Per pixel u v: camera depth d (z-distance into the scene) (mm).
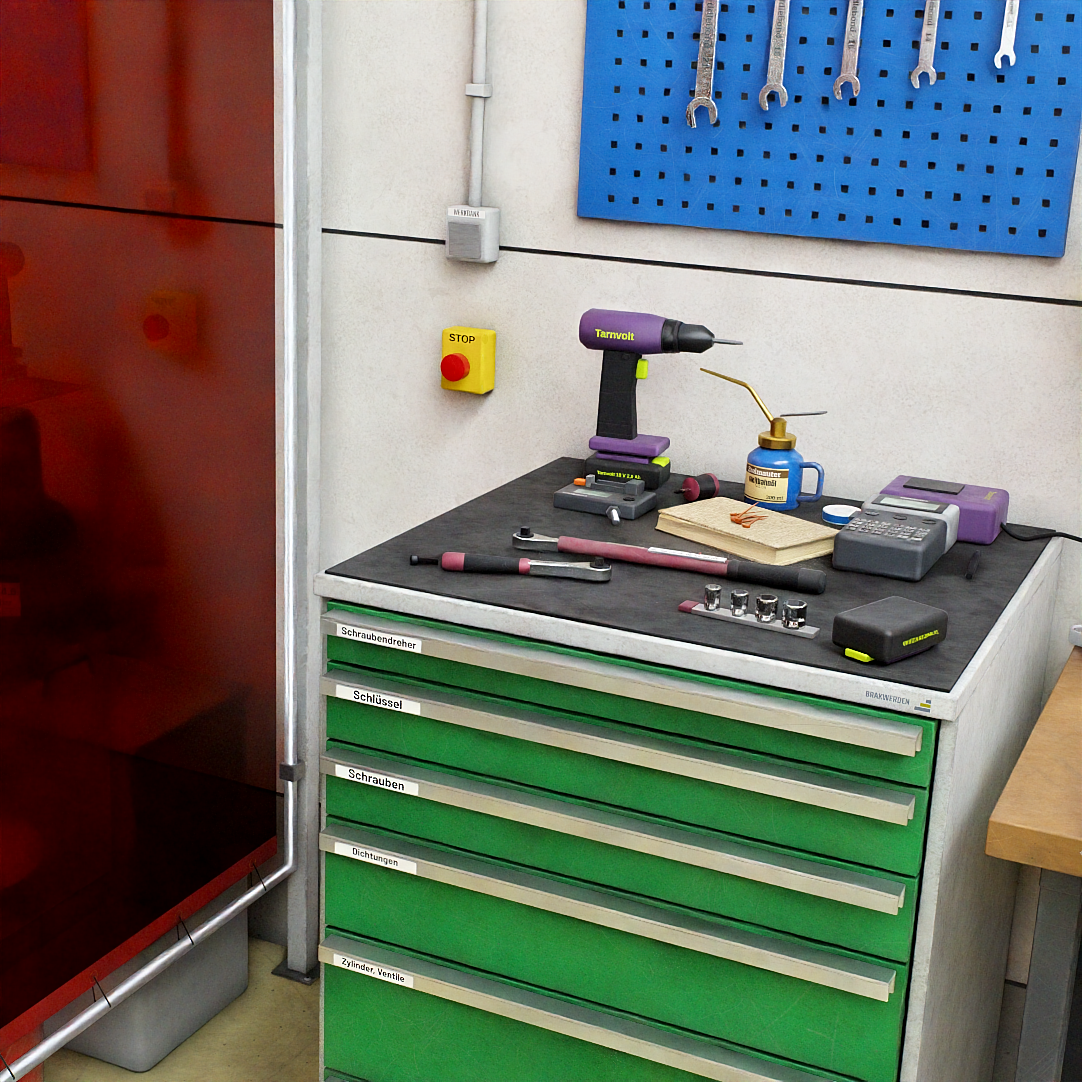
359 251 2661
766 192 2341
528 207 2520
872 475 2395
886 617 1751
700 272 2431
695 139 2366
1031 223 2203
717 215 2379
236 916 2860
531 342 2572
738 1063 1855
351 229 2658
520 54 2467
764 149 2328
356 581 1946
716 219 2381
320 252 2651
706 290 2433
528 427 2609
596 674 1802
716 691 1759
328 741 2014
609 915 1868
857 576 2033
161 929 2580
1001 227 2220
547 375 2574
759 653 1759
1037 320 2248
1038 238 2203
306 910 2945
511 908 1959
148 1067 2693
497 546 2090
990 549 2169
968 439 2325
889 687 1696
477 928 1987
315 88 2567
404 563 2007
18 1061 2321
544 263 2531
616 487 2275
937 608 1790
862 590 1980
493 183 2535
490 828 1944
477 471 2667
